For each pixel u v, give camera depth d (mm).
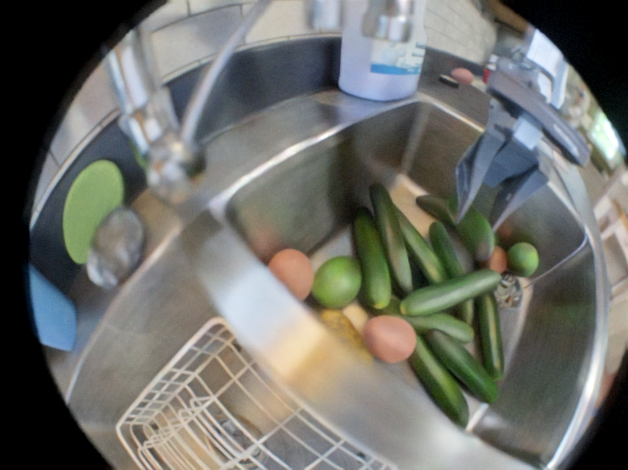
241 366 272
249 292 117
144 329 146
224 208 152
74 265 104
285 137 188
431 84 355
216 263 124
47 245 56
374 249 307
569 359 125
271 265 253
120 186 119
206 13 70
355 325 310
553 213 220
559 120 73
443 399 230
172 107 95
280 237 258
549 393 124
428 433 81
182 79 114
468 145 284
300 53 184
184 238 132
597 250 153
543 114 81
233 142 187
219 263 124
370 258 300
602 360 72
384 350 234
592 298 129
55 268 73
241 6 87
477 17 282
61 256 81
